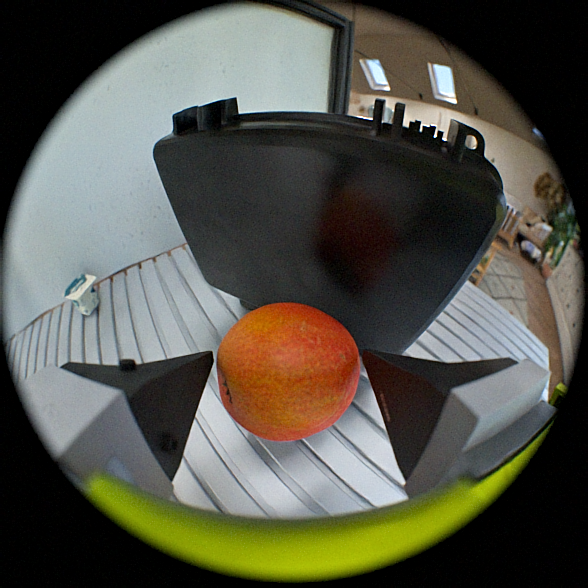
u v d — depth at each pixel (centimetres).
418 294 10.5
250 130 8.1
